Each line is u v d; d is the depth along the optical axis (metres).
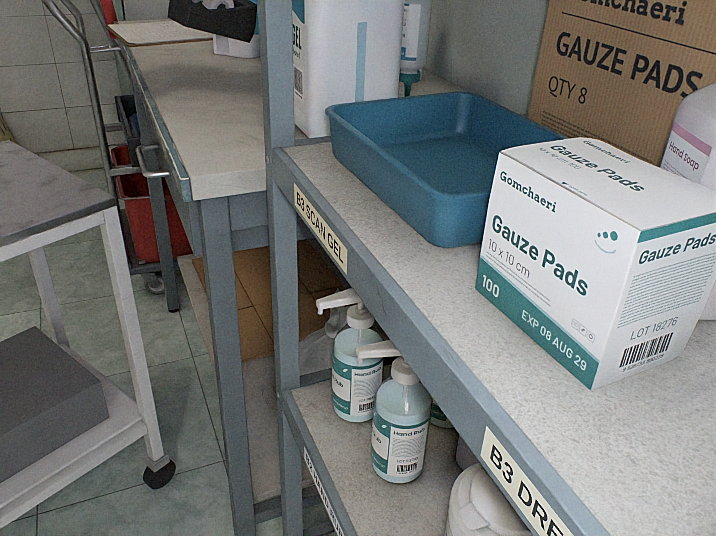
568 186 0.370
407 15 0.932
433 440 0.845
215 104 0.980
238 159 0.790
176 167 0.763
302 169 0.668
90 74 1.602
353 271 0.535
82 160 2.831
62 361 1.255
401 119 0.724
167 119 0.912
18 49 2.523
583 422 0.362
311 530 1.150
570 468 0.333
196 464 1.442
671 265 0.356
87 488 1.376
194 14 0.964
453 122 0.757
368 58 0.786
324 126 0.811
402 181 0.548
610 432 0.356
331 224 0.567
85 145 2.811
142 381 1.219
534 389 0.385
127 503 1.347
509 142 0.689
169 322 1.899
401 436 0.730
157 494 1.369
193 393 1.641
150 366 1.728
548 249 0.394
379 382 0.841
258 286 1.710
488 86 1.030
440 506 0.756
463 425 0.396
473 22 1.036
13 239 0.915
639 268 0.342
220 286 0.846
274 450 1.232
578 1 0.631
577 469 0.333
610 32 0.602
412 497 0.766
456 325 0.439
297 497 1.057
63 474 1.163
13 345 1.293
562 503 0.313
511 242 0.427
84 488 1.376
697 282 0.378
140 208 1.821
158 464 1.336
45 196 1.015
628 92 0.597
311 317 1.596
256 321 1.574
